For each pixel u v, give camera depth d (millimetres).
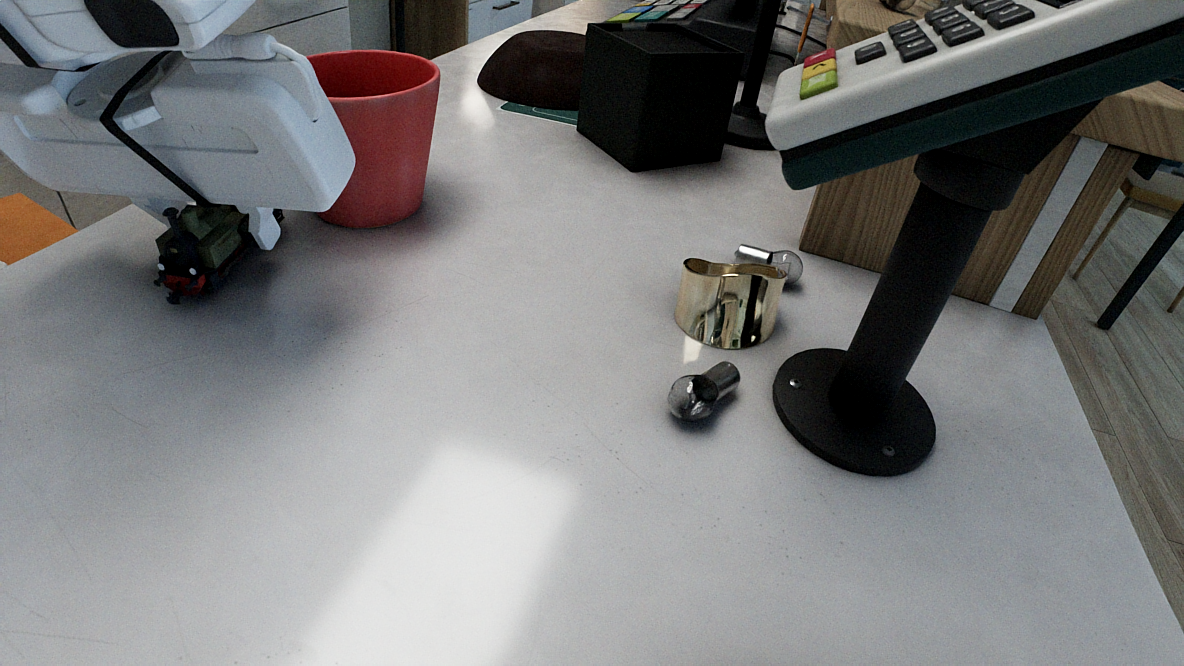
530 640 208
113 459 240
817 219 432
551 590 225
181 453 248
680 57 474
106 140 280
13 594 191
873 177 402
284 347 308
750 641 216
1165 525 1452
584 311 362
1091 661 218
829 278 425
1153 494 1536
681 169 540
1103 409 1814
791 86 237
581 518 251
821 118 205
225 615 198
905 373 286
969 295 425
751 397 320
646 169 527
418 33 2797
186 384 279
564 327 348
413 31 2798
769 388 327
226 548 218
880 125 202
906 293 259
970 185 219
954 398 338
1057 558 256
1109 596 242
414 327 333
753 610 226
